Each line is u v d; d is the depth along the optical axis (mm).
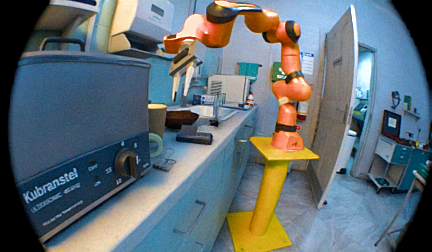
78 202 126
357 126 2945
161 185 259
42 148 86
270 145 905
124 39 532
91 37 456
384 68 1398
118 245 129
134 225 163
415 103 1203
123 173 192
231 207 1375
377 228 825
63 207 103
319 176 1533
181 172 312
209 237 697
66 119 114
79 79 122
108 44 557
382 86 1483
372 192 1439
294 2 1651
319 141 1793
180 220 345
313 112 1949
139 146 236
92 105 146
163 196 232
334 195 1516
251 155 2369
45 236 64
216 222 806
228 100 1669
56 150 104
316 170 1673
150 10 551
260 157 2327
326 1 1474
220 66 2154
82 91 129
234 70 2173
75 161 126
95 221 145
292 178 1940
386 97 1488
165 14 654
